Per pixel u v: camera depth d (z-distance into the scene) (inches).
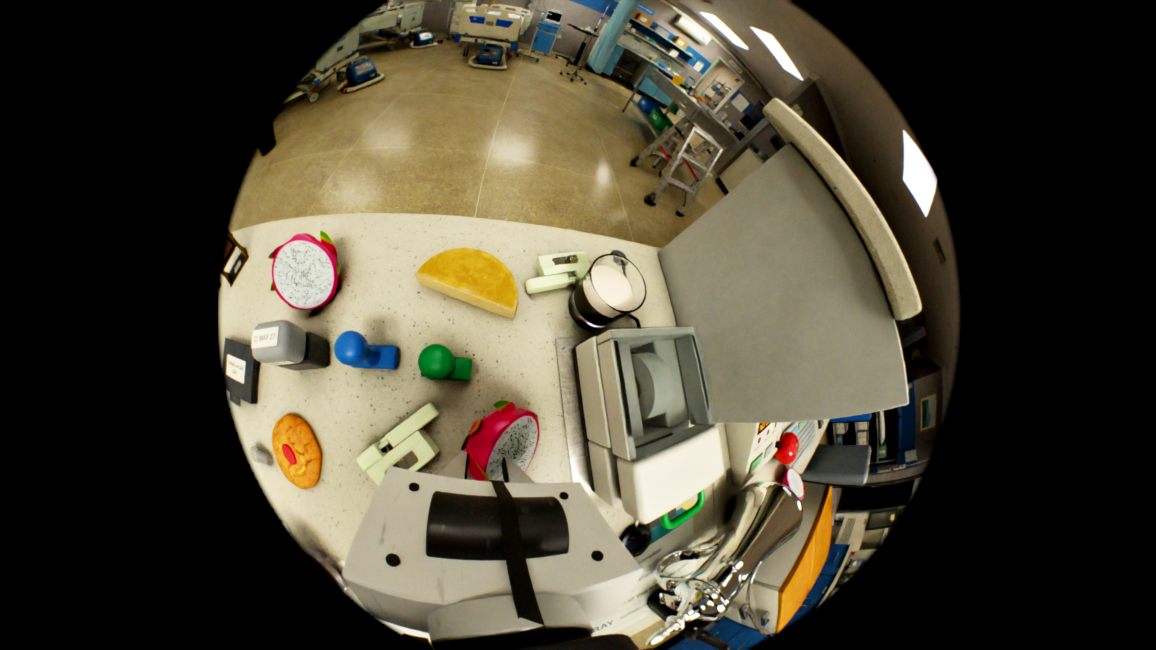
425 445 6.84
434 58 63.10
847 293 6.12
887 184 53.20
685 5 73.64
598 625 5.85
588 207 59.79
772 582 11.50
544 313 12.04
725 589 4.90
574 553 2.88
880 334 4.71
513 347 10.68
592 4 82.73
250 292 3.92
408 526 2.19
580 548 3.03
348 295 7.62
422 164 41.85
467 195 44.61
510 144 56.90
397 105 43.82
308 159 25.51
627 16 63.86
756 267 10.40
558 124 72.62
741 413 10.82
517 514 3.05
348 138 33.08
